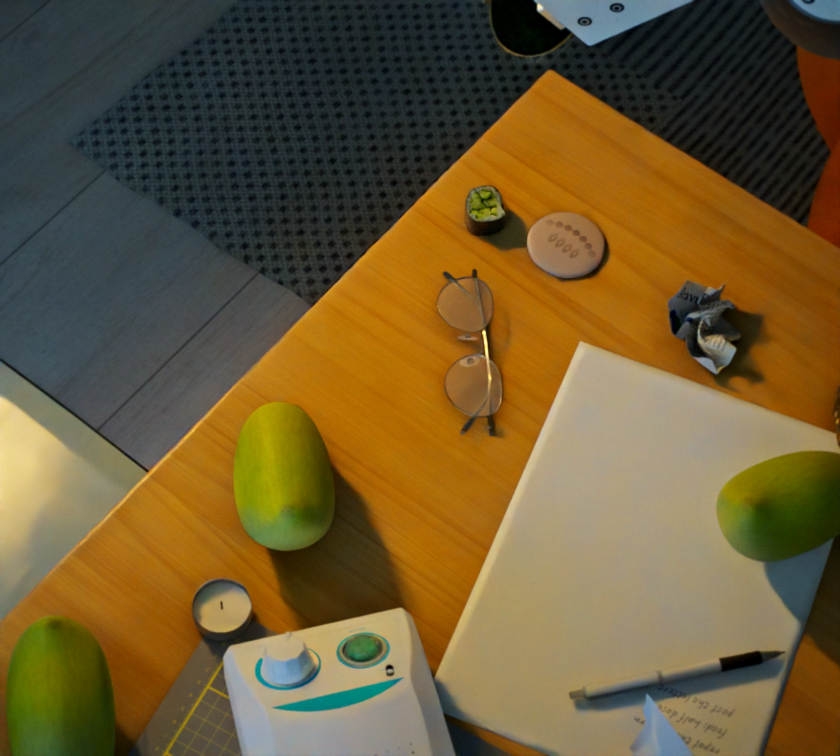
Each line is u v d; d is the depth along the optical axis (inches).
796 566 48.64
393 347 51.57
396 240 53.39
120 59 93.94
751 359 51.81
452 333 51.87
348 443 50.00
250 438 47.09
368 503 49.11
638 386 51.22
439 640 47.24
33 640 43.77
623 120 55.90
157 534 48.43
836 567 48.68
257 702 42.72
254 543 48.41
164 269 87.66
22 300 86.50
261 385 50.80
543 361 51.52
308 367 51.14
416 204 54.07
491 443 50.16
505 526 48.91
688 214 54.23
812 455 47.33
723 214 54.28
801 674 47.14
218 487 49.19
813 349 52.05
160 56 94.14
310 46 94.53
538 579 48.17
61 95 92.65
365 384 50.94
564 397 50.95
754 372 51.60
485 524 48.93
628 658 47.17
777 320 52.49
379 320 52.00
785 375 51.59
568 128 55.66
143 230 88.74
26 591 59.65
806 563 48.69
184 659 46.72
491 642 47.25
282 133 91.67
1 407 62.88
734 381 51.43
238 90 92.93
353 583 47.94
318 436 47.52
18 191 89.61
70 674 43.38
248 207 89.35
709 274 53.20
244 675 43.47
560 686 46.72
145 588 47.65
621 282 52.95
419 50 94.66
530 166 54.90
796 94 94.14
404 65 94.13
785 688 46.93
